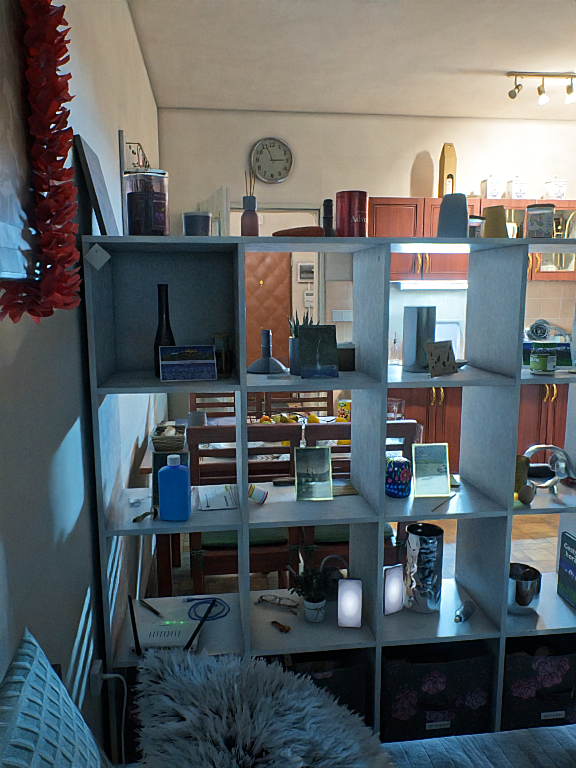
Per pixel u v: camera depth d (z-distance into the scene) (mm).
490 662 1764
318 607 1766
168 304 1644
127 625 1774
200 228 1659
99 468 1510
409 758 1130
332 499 1748
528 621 1785
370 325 1660
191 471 2078
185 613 1839
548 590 1969
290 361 1708
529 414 4108
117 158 2161
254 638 1701
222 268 1796
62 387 1279
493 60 3230
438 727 1771
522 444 4137
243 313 1492
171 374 1574
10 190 600
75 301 724
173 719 865
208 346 1630
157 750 851
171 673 955
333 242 1490
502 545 1703
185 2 2565
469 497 1776
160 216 1499
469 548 1925
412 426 2117
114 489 1700
